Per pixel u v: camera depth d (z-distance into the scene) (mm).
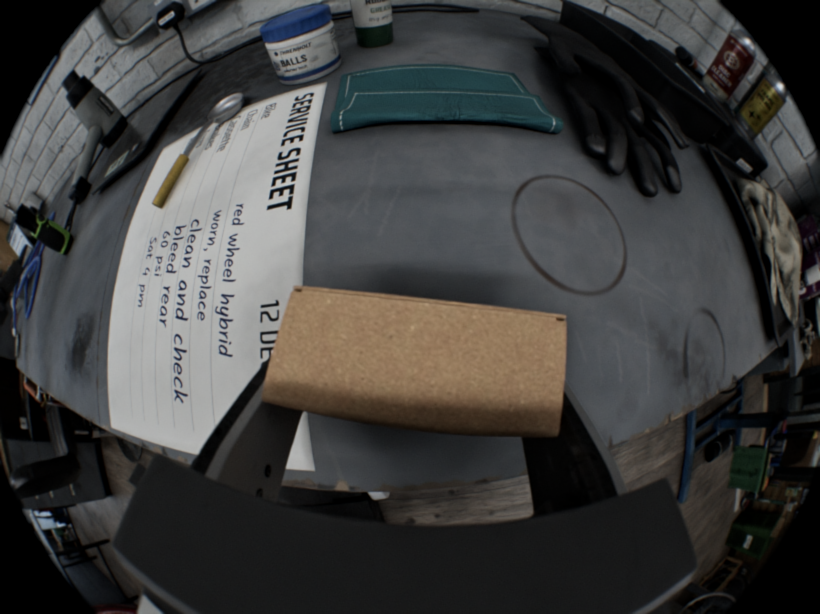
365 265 144
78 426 754
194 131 191
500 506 911
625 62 162
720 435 848
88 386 128
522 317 64
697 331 127
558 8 226
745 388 891
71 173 278
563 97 183
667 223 149
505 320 64
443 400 60
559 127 155
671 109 154
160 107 203
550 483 58
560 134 168
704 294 134
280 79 189
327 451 122
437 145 163
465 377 61
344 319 65
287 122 177
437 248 145
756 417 510
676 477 838
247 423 53
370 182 157
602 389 124
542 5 230
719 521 618
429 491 943
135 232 161
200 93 220
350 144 166
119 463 913
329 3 243
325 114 177
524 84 186
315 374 62
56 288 163
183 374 132
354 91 178
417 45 208
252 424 55
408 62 196
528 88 184
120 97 215
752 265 139
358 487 117
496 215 149
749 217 138
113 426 120
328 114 177
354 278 142
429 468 119
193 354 134
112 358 135
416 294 139
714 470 786
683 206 153
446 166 158
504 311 64
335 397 61
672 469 858
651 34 182
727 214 155
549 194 153
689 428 868
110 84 161
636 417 118
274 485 63
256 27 249
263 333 136
